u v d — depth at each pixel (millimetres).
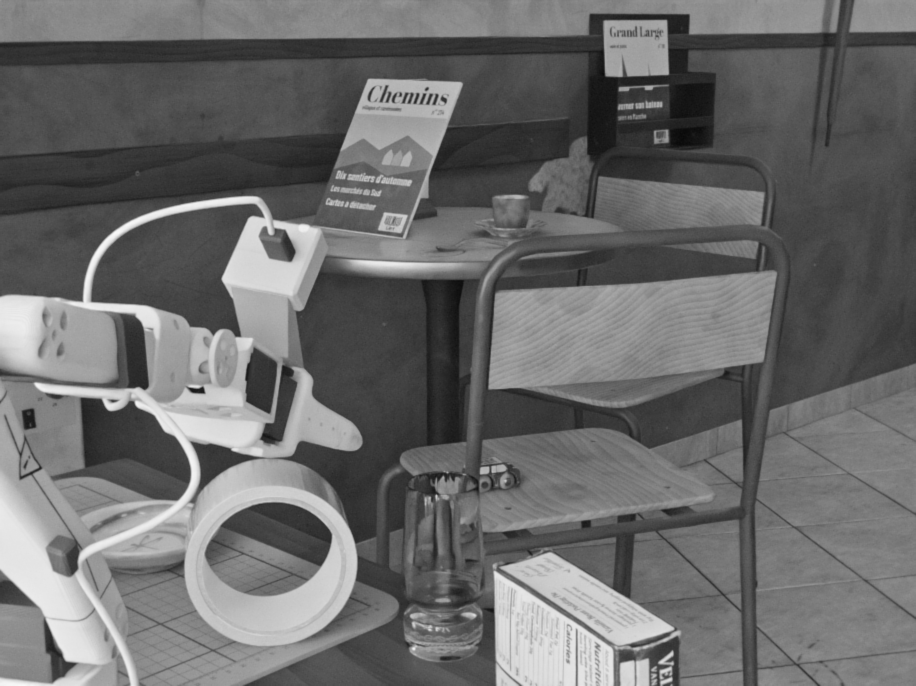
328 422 672
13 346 422
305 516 2632
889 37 3749
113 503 994
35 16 2106
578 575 648
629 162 3105
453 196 2756
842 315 3830
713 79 3127
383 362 2702
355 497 2710
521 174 2877
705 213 2639
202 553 749
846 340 3866
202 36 2309
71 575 442
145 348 485
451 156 2714
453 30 2686
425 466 2004
